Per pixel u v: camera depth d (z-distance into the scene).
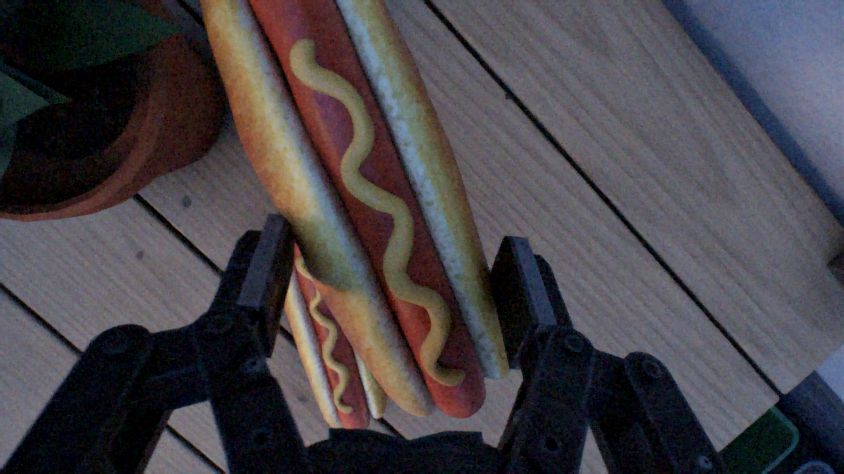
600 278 0.323
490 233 0.315
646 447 0.112
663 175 0.313
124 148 0.210
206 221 0.307
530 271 0.128
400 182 0.121
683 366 0.336
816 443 0.928
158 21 0.173
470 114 0.302
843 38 0.237
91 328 0.315
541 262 0.138
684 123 0.308
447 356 0.133
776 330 0.334
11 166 0.209
